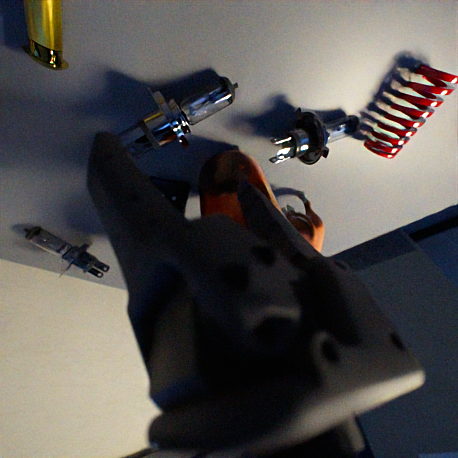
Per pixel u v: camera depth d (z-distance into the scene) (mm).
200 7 113
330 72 149
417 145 217
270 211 91
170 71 133
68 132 151
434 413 1232
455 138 218
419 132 204
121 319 357
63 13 107
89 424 260
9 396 217
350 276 53
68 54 119
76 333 293
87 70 126
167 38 121
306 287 50
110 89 135
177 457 319
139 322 55
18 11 104
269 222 88
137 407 314
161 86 139
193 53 128
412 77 162
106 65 126
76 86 131
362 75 154
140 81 135
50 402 240
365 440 1355
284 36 129
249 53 133
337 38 134
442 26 139
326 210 280
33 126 144
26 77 124
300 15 123
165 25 116
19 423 215
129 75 131
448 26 139
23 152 157
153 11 112
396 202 293
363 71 152
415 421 1254
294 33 129
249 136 177
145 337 55
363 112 178
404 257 1697
